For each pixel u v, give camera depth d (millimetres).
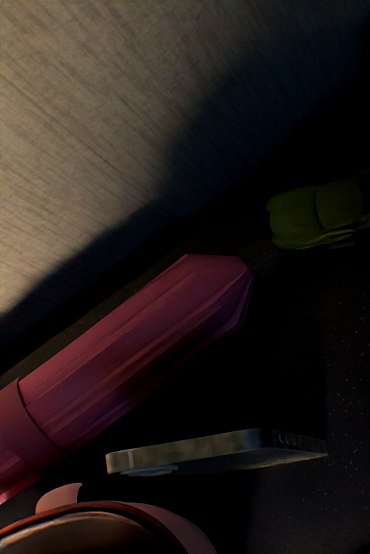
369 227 388
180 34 333
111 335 399
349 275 414
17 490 419
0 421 404
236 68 374
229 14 338
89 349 402
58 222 406
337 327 410
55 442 404
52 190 380
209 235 446
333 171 430
